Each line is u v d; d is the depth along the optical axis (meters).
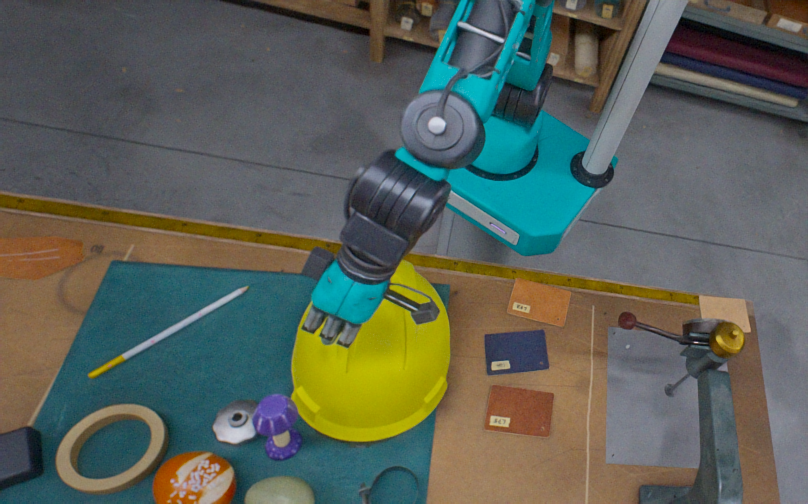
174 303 0.873
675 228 2.402
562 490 0.914
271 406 0.700
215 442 0.798
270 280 0.937
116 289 0.857
